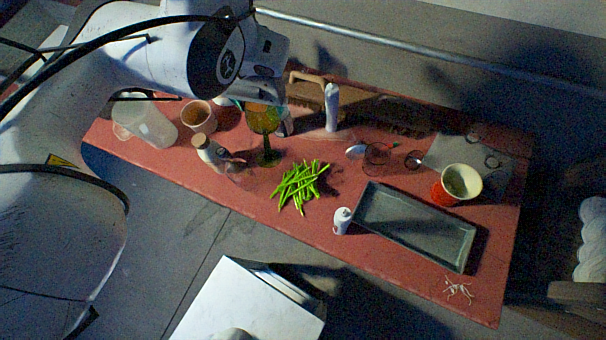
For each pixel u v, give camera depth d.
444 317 1.244
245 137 0.837
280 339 0.773
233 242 1.468
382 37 0.662
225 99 0.842
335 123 0.771
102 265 0.200
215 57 0.283
